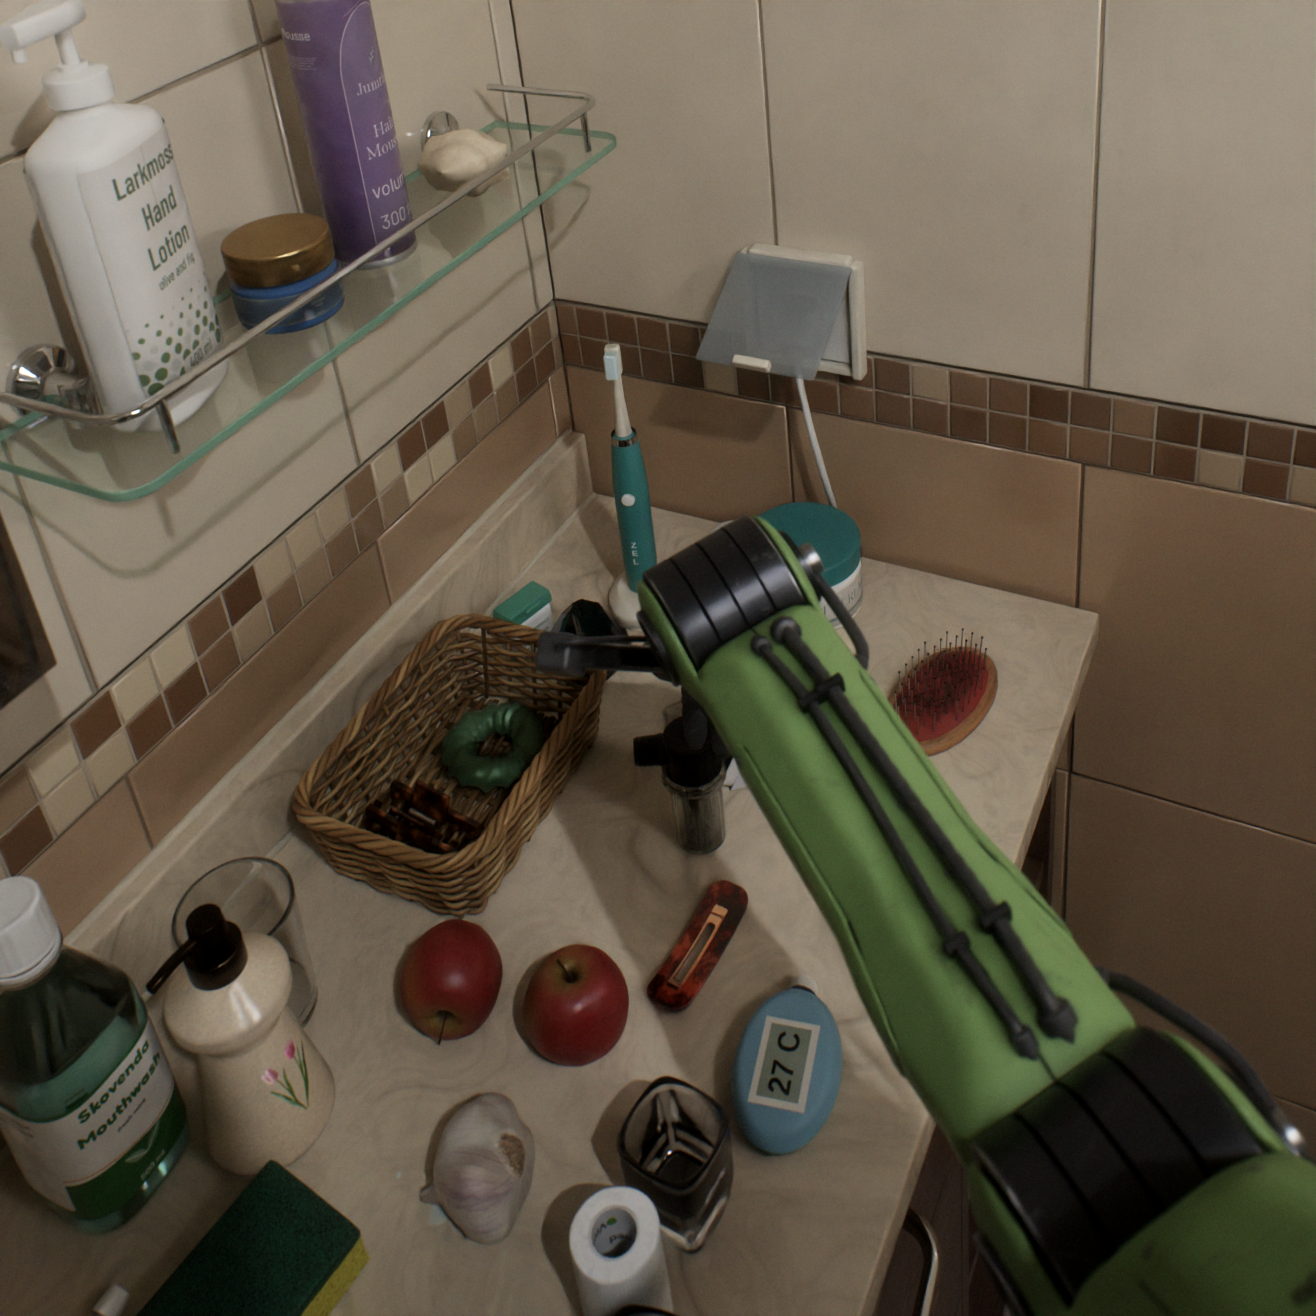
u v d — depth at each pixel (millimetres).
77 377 761
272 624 977
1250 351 973
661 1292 669
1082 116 955
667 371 1235
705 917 896
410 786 1016
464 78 1096
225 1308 688
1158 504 1061
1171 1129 404
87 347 705
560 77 1148
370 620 1076
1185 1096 410
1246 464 1013
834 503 1179
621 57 1111
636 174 1155
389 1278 723
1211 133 919
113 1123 732
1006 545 1145
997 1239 407
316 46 818
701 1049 820
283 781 981
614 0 1090
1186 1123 404
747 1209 738
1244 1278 305
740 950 877
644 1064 815
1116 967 1300
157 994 887
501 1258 727
